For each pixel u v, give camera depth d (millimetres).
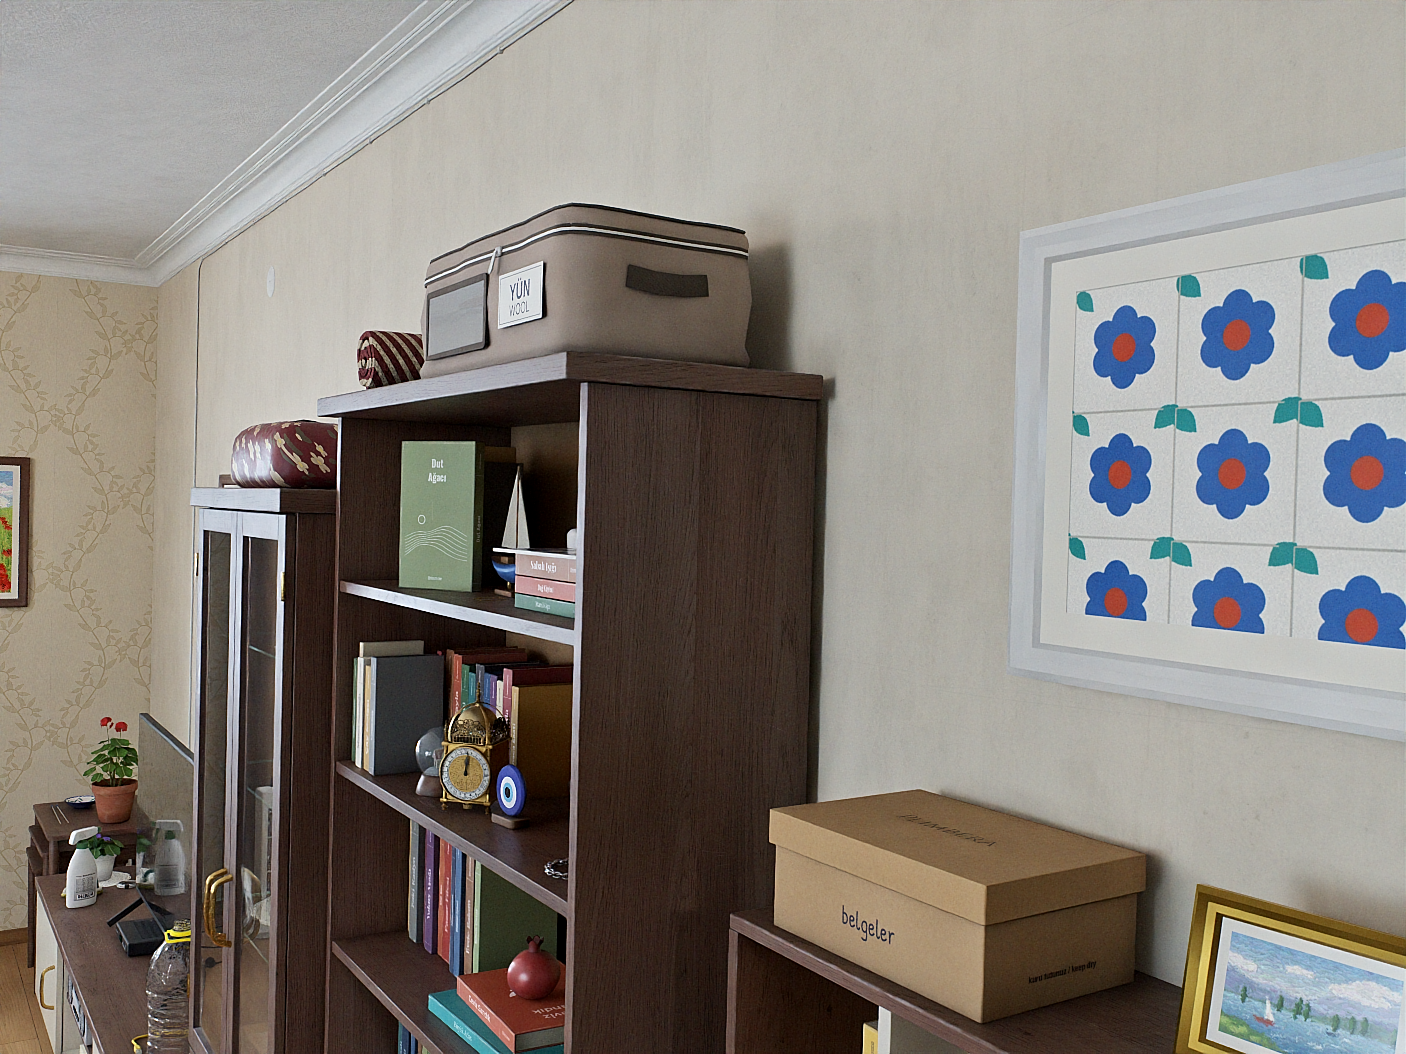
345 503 2138
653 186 1929
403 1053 2127
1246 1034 945
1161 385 1146
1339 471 1005
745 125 1724
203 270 4652
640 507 1425
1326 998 907
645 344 1510
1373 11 996
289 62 2806
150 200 4177
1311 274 1027
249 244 4068
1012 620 1275
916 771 1423
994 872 1065
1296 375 1036
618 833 1422
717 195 1780
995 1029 1026
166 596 5167
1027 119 1297
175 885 3535
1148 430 1157
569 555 1522
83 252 5128
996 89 1334
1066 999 1091
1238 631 1077
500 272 1612
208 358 4560
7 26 2632
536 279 1503
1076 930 1095
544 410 1846
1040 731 1272
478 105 2505
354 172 3164
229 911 2456
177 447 5017
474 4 2388
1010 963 1052
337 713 2141
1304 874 1035
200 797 2718
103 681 5345
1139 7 1183
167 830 3643
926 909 1090
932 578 1405
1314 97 1037
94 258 5200
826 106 1576
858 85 1524
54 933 3934
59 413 5229
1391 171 964
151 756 3871
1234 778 1089
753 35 1711
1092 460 1210
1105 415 1198
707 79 1805
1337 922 904
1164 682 1128
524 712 1890
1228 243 1090
